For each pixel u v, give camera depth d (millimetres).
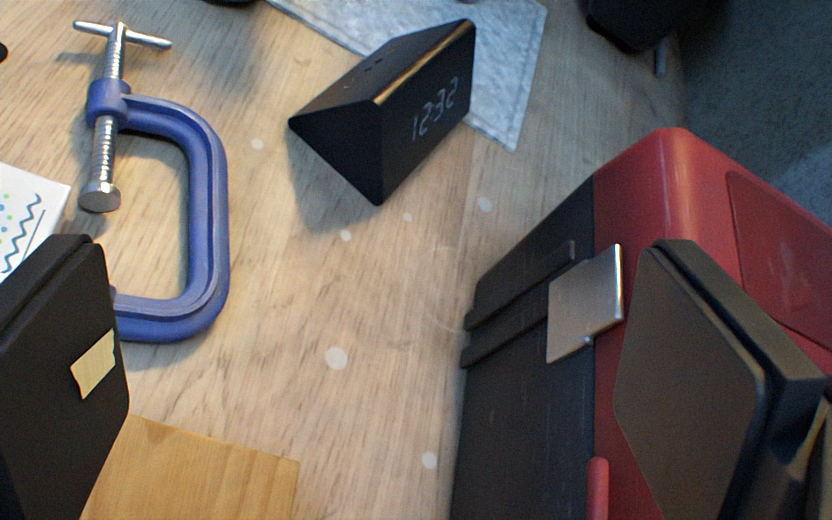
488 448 360
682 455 83
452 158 500
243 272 380
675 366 87
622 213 326
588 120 606
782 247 319
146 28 421
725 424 72
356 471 359
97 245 93
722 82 680
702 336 79
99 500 259
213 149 381
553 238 377
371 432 374
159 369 333
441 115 468
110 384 98
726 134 645
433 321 427
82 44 392
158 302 331
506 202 506
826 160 513
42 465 74
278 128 436
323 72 477
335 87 449
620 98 651
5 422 66
